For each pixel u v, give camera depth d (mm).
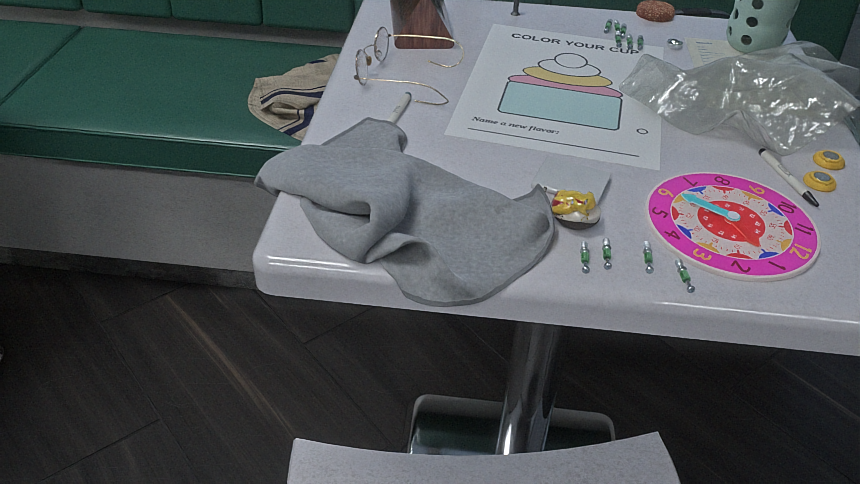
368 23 978
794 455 1406
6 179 1512
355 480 817
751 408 1487
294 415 1435
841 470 1385
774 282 626
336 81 858
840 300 612
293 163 712
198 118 1382
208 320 1614
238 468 1344
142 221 1544
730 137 796
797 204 701
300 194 682
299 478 809
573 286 615
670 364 1565
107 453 1360
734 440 1427
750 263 635
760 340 617
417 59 906
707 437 1430
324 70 1498
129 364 1515
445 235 655
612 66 908
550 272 625
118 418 1416
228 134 1348
